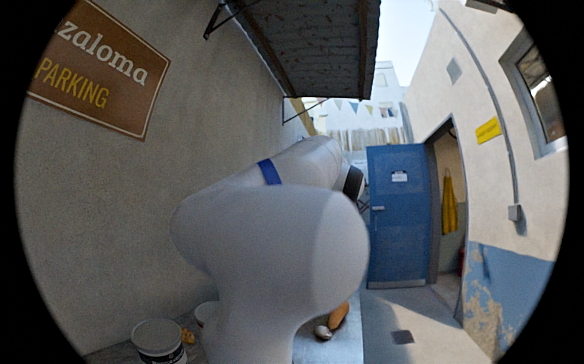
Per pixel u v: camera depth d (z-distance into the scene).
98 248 0.229
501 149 0.665
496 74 0.553
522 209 0.473
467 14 0.558
